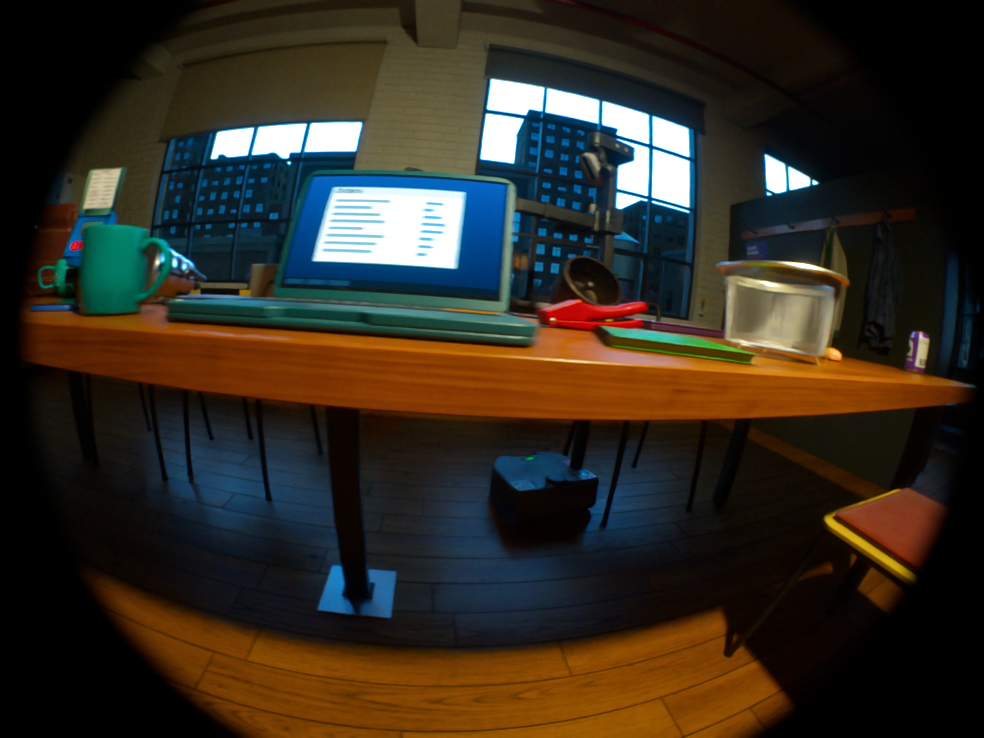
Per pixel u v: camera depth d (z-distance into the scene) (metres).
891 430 1.264
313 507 1.097
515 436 2.047
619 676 0.539
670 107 2.539
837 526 0.418
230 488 1.074
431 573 0.877
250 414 1.826
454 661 0.581
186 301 0.240
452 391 0.216
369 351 0.206
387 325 0.244
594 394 0.230
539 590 0.843
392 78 2.235
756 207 2.438
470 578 0.875
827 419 1.753
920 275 1.103
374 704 0.436
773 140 2.755
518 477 1.223
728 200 2.787
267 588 0.677
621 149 1.060
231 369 0.194
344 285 0.449
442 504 1.259
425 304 0.457
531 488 1.149
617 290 0.753
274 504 1.056
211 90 1.953
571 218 1.151
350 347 0.204
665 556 0.985
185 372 0.189
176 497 0.911
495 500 1.262
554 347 0.283
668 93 2.512
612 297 0.764
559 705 0.472
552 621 0.725
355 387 0.208
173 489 0.947
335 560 0.857
